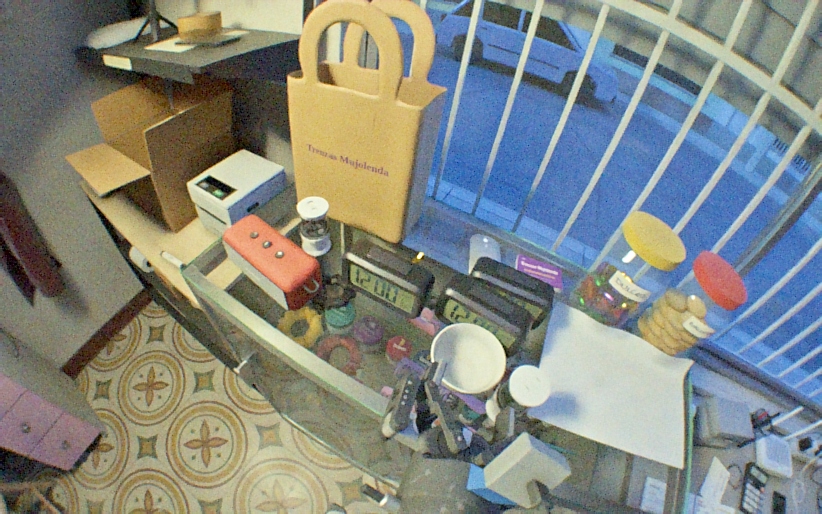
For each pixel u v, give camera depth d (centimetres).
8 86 45.7
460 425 24.8
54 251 82.6
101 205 76.7
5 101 46.8
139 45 52.5
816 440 44.7
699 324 38.1
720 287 35.2
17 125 53.9
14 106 50.4
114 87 82.6
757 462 48.7
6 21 35.1
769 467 45.5
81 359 104.7
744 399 60.9
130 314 129.2
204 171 75.3
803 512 35.8
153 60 43.0
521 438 15.7
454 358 44.1
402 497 17.6
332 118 44.6
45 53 52.5
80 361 104.3
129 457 89.5
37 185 68.6
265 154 91.8
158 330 131.4
